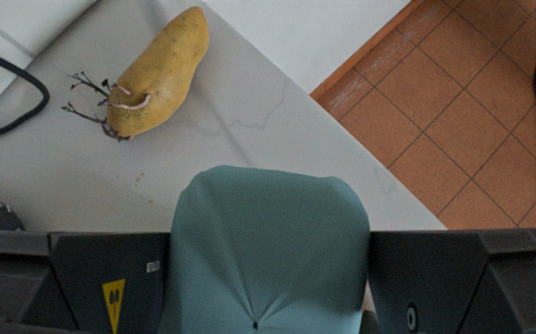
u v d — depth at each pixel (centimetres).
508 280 5.9
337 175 33.1
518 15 128.6
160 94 31.4
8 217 30.8
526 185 117.3
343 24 97.7
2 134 37.1
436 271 8.4
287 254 13.4
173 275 13.5
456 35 129.3
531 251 6.2
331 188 13.9
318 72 112.3
